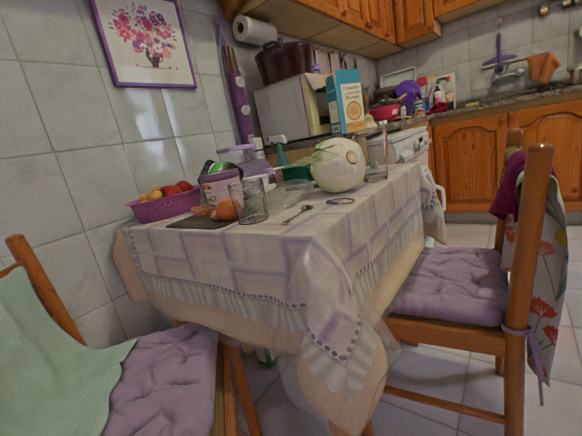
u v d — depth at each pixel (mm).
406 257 900
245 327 703
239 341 1442
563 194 1914
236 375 876
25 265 673
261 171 1378
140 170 1058
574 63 2106
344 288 515
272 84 1384
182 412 519
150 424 502
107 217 971
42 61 838
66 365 664
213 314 780
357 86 1310
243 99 1377
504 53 2306
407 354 1179
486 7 2264
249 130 1409
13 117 788
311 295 497
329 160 736
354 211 625
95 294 943
